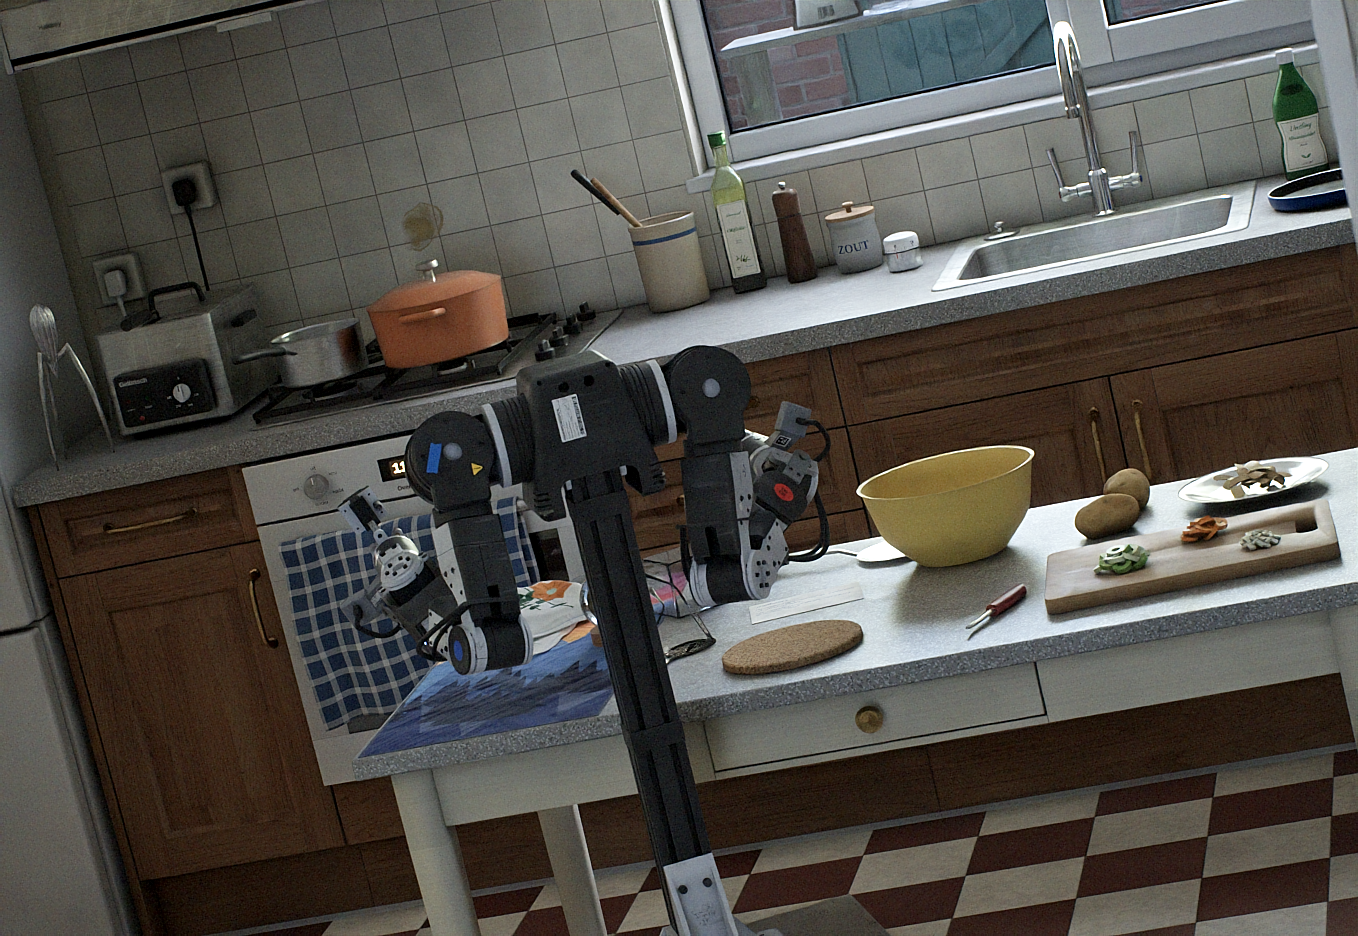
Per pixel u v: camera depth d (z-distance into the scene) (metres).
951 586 4.842
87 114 7.073
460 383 6.519
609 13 6.843
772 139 6.936
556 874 5.343
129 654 6.700
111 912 6.751
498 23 6.885
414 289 6.535
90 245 7.134
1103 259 6.242
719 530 4.328
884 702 4.590
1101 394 6.256
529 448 4.289
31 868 6.741
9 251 6.858
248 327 6.901
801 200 6.858
